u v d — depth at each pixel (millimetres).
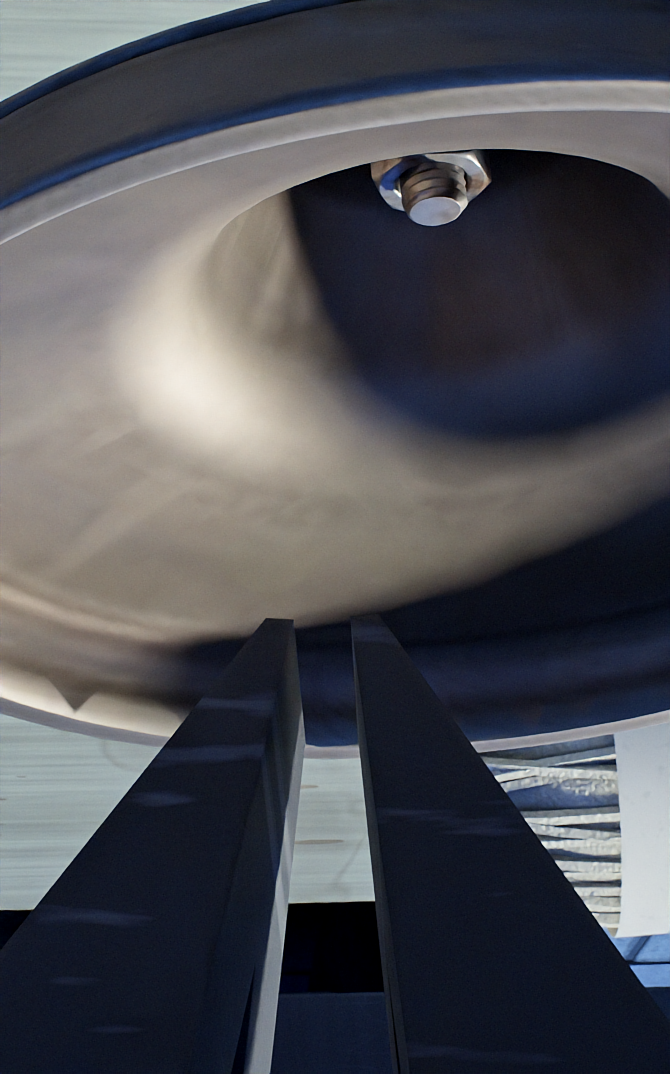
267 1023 153
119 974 134
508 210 230
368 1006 2122
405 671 151
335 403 230
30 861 841
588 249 226
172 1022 131
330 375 230
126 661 242
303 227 227
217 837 141
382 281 231
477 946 134
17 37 489
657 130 189
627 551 241
